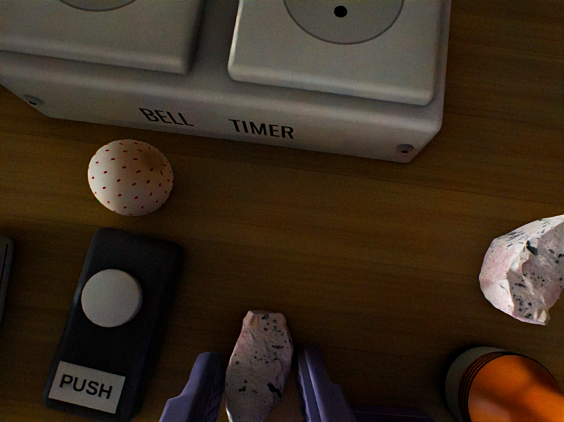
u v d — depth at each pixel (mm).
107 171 130
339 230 165
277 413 153
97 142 168
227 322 158
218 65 132
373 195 168
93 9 123
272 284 161
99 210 163
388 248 164
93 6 124
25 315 156
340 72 123
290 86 128
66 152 167
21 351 154
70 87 134
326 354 157
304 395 111
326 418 95
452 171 170
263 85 131
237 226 164
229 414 127
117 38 122
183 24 124
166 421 96
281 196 166
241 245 163
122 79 130
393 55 124
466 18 182
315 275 162
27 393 152
